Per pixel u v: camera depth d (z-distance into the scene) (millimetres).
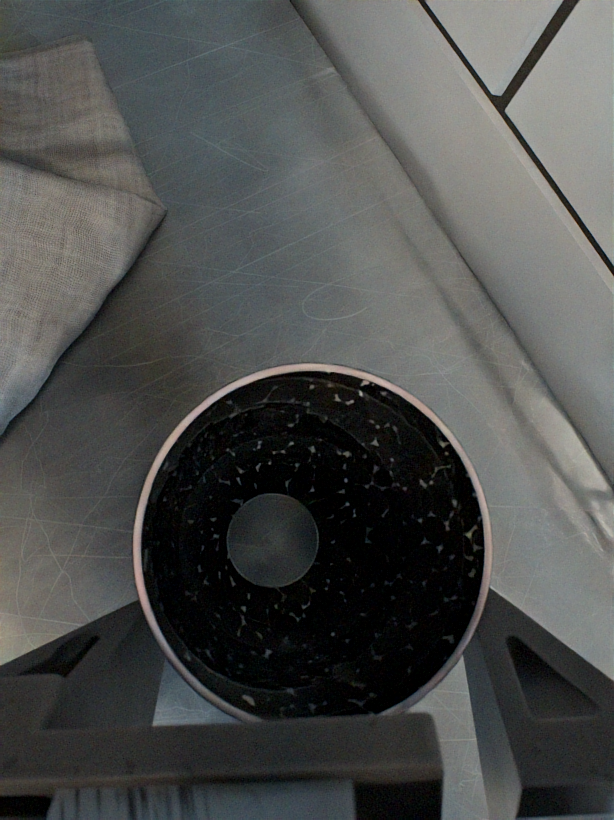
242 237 240
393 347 238
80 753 81
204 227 239
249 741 80
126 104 246
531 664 117
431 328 243
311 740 79
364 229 248
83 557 205
